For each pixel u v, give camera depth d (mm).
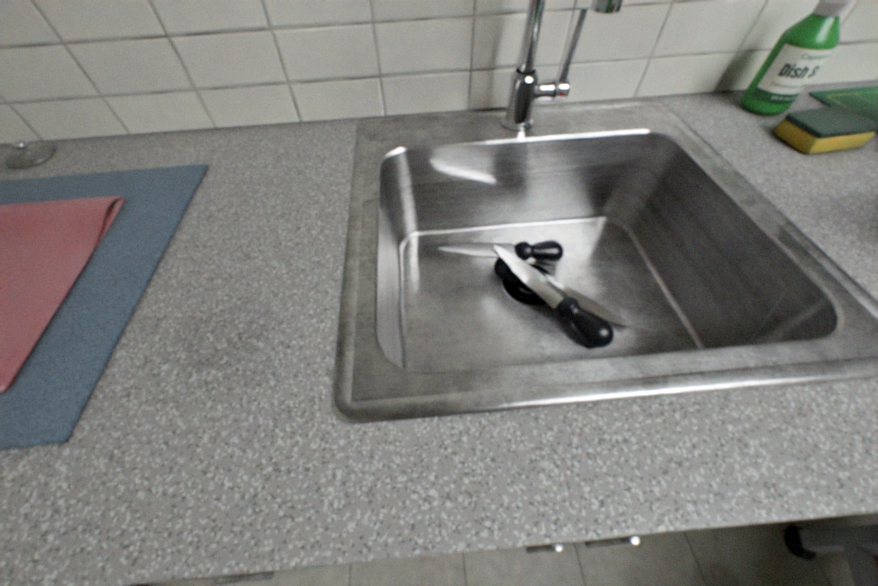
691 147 528
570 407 299
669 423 288
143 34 510
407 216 645
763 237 420
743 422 286
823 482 259
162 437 296
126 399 318
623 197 646
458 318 557
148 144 596
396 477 271
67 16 488
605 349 514
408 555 241
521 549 955
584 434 285
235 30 514
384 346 383
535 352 516
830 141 495
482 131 579
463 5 512
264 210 476
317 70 563
